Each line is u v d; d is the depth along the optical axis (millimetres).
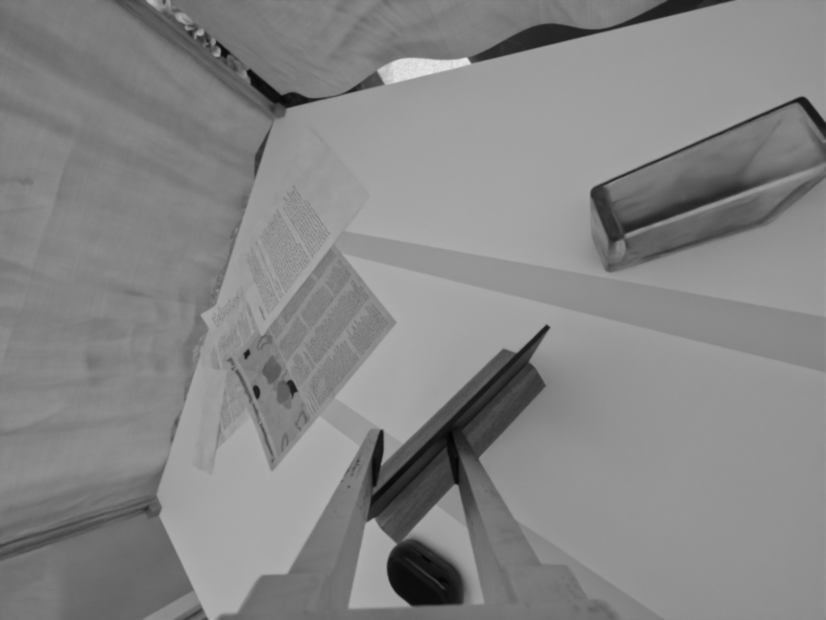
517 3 290
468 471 115
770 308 184
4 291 383
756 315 186
